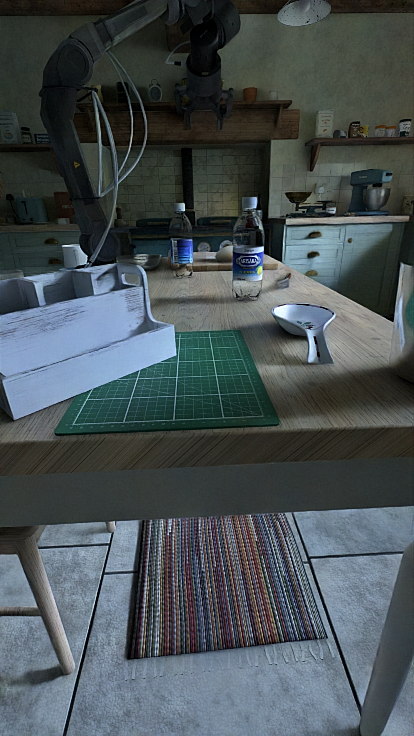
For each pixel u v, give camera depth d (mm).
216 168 3277
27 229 2491
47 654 839
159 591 963
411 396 387
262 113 2771
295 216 2648
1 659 832
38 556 663
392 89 2760
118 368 435
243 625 880
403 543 1094
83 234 727
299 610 909
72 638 869
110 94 2695
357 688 765
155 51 2602
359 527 1153
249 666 804
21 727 720
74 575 1022
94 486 401
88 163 2875
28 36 2536
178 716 730
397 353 414
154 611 915
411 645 532
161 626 882
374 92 2763
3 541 616
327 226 2608
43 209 2759
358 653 826
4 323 375
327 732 702
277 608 915
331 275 2766
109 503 412
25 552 637
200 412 361
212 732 706
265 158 3106
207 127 2793
